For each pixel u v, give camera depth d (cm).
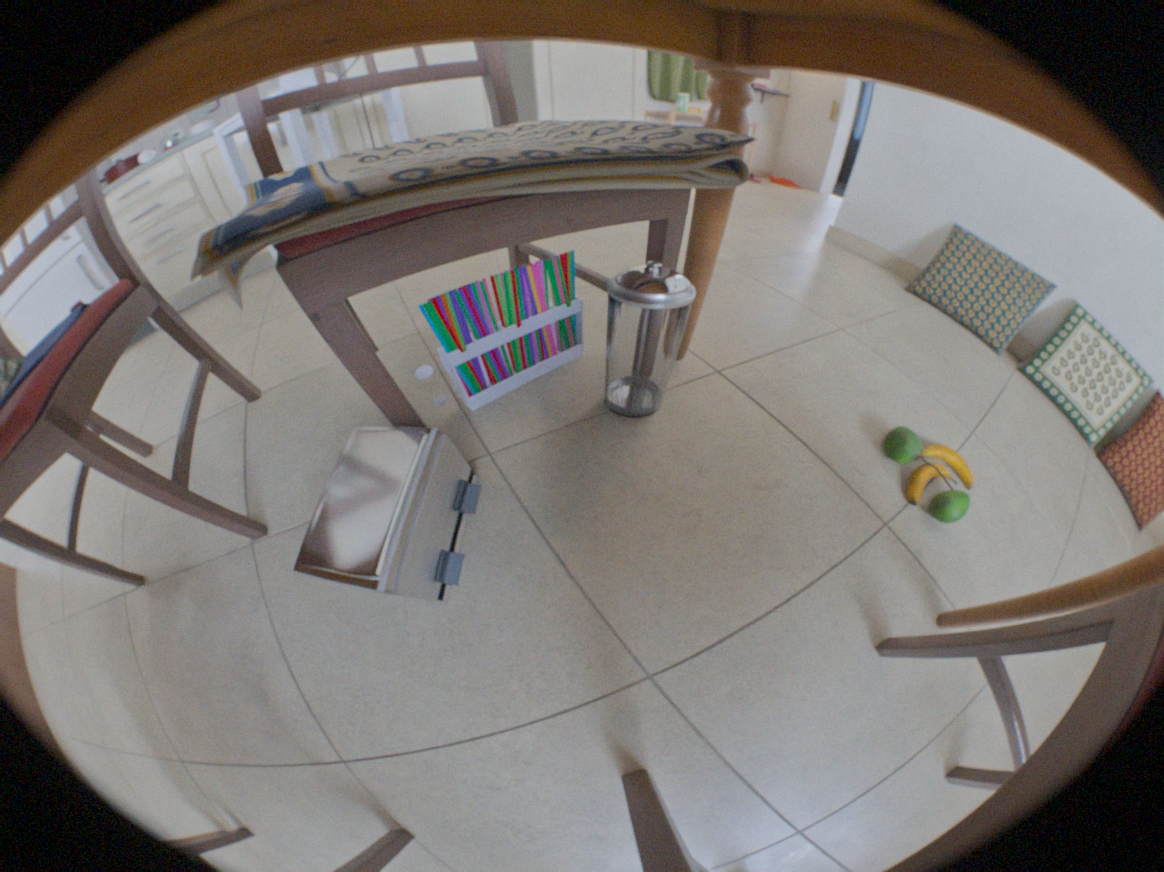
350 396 67.7
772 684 34.7
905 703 28.4
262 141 25.3
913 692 29.3
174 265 89.7
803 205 172.4
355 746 28.3
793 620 40.3
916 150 61.8
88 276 55.5
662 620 41.8
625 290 39.9
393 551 31.9
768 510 51.0
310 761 24.8
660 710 33.9
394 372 71.5
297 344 81.1
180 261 90.3
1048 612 17.1
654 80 127.6
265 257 120.0
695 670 37.2
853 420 61.4
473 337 53.3
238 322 94.1
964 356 76.4
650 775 26.4
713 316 81.6
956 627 31.8
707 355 72.5
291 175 29.9
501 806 23.8
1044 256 48.9
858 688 32.0
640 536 49.4
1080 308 44.5
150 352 92.1
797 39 10.4
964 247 71.6
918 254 96.0
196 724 23.4
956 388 67.5
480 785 26.2
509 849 17.5
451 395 66.8
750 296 88.4
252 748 23.7
